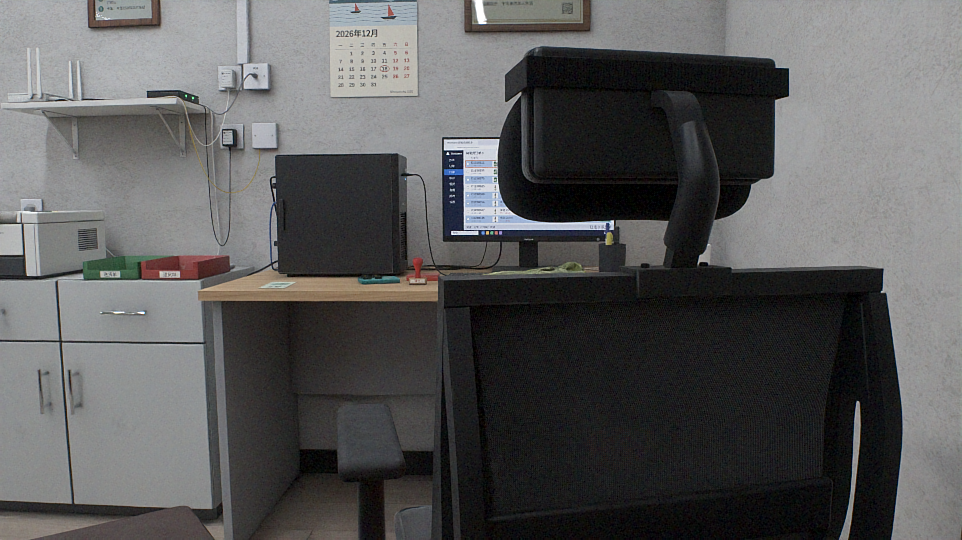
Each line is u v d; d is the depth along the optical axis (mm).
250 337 2023
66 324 2056
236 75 2404
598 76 700
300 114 2417
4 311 2058
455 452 618
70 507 2166
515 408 721
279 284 1903
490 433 719
